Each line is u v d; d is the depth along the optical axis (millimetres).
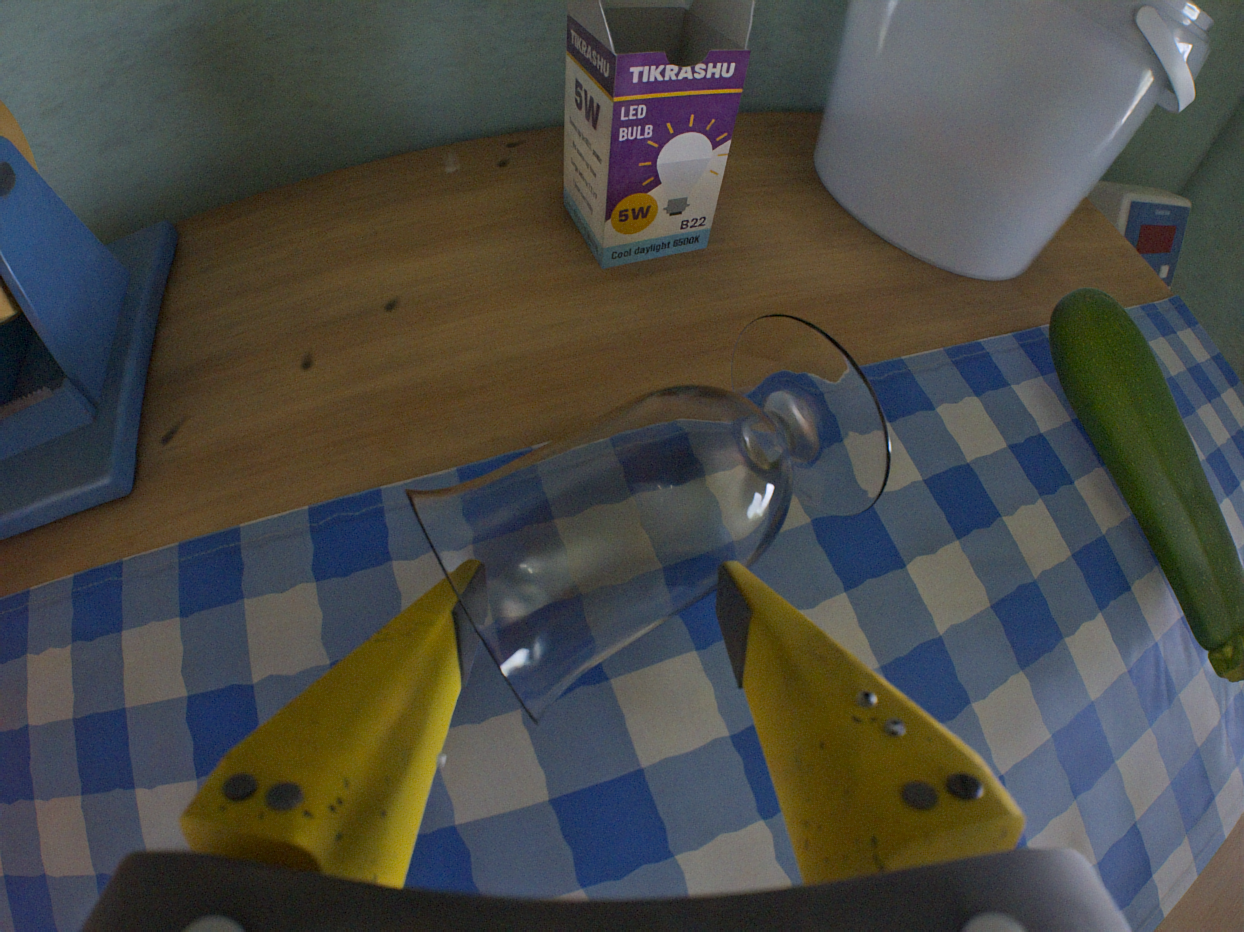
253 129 254
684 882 142
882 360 245
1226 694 171
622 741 161
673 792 155
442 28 251
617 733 162
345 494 194
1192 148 517
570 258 259
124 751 138
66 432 173
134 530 177
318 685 76
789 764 83
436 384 219
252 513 187
